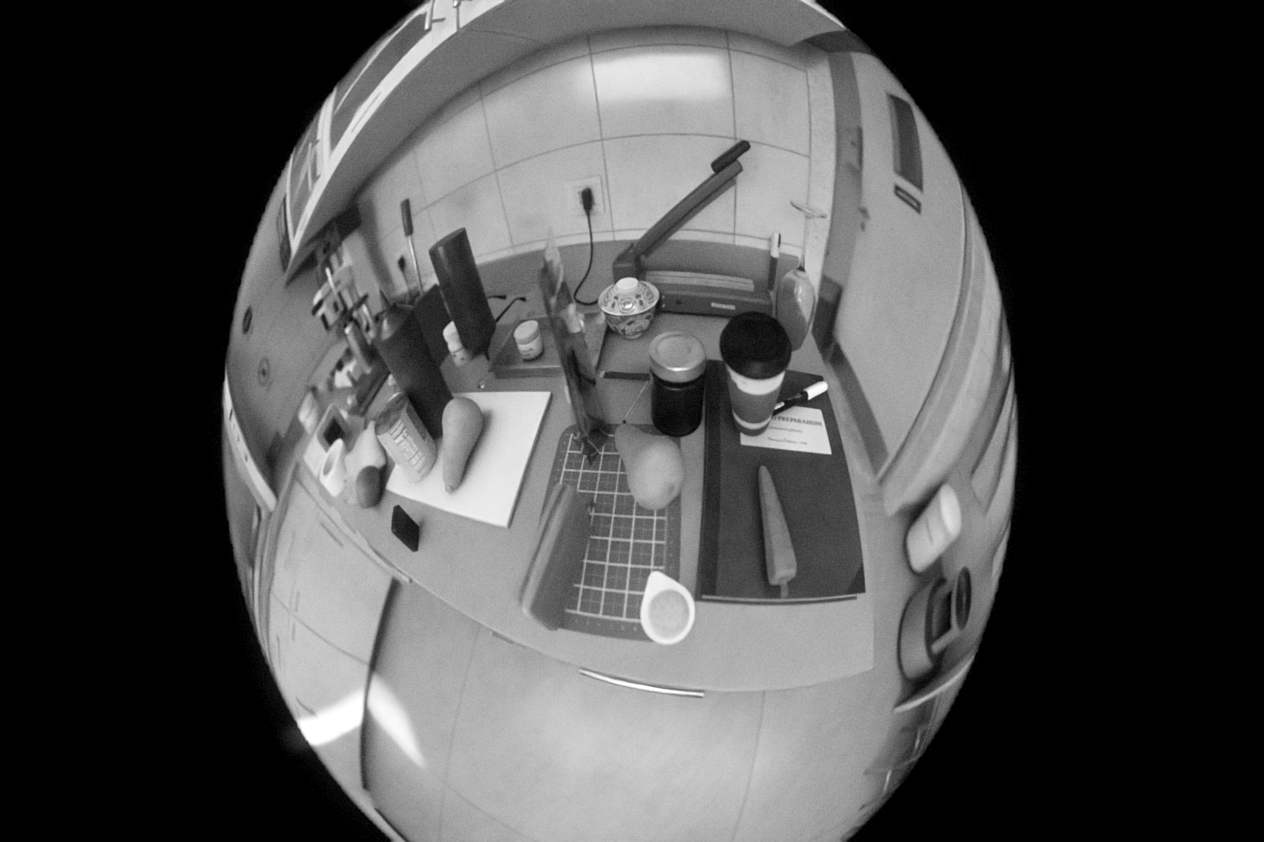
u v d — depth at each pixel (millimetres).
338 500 412
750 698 809
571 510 270
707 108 393
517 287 768
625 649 260
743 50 262
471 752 736
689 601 273
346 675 628
